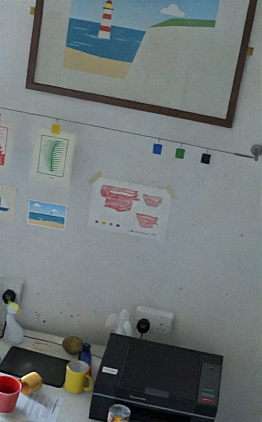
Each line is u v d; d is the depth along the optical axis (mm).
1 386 3064
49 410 3075
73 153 3131
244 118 3083
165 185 3225
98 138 3191
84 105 3149
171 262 3345
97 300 3456
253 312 3379
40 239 3387
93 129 3180
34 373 3151
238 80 3010
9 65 3130
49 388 3194
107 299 3448
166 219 3276
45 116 3089
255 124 3086
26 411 3049
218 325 3423
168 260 3343
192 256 3322
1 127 3131
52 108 3171
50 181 3187
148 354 3210
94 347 3486
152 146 3174
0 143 3156
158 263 3354
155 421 3014
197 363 3205
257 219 3225
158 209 3265
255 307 3369
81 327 3516
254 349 3443
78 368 3232
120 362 3138
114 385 3005
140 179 3230
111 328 3498
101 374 3052
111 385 3003
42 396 3143
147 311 3405
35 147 3143
